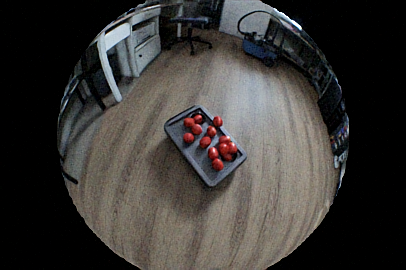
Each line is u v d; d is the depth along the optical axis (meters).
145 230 0.513
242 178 0.724
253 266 0.390
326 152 0.907
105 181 0.598
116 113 0.830
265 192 0.691
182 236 0.532
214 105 0.952
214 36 1.740
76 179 0.518
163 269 0.356
